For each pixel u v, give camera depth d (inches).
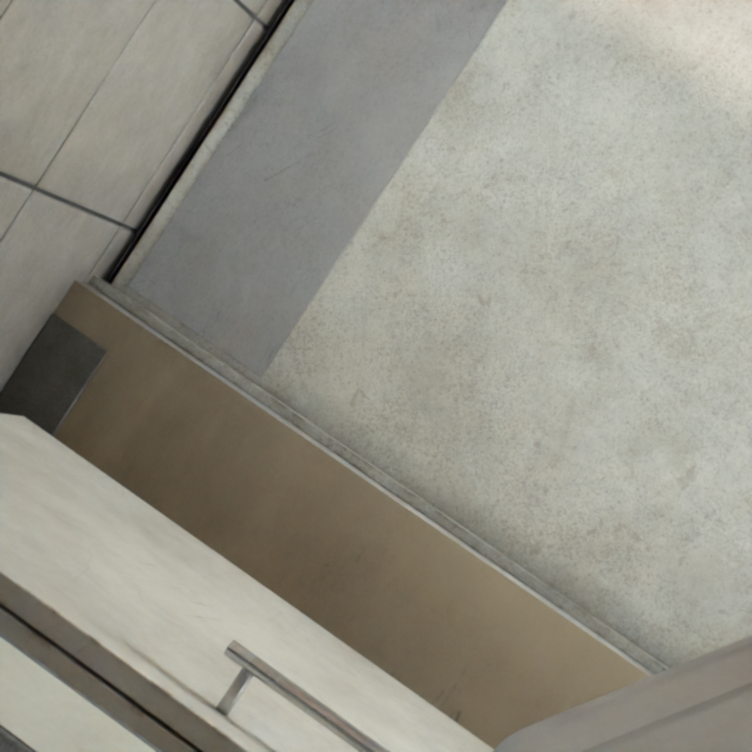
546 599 82.23
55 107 73.80
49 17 69.32
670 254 83.07
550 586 82.92
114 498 74.43
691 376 82.61
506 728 80.59
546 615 80.59
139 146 82.65
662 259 83.12
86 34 72.52
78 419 84.57
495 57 84.89
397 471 84.53
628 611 82.47
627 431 82.93
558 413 83.48
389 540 81.91
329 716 55.57
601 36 84.15
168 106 82.84
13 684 40.87
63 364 84.67
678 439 82.54
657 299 83.05
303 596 82.39
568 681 80.27
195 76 83.46
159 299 86.80
